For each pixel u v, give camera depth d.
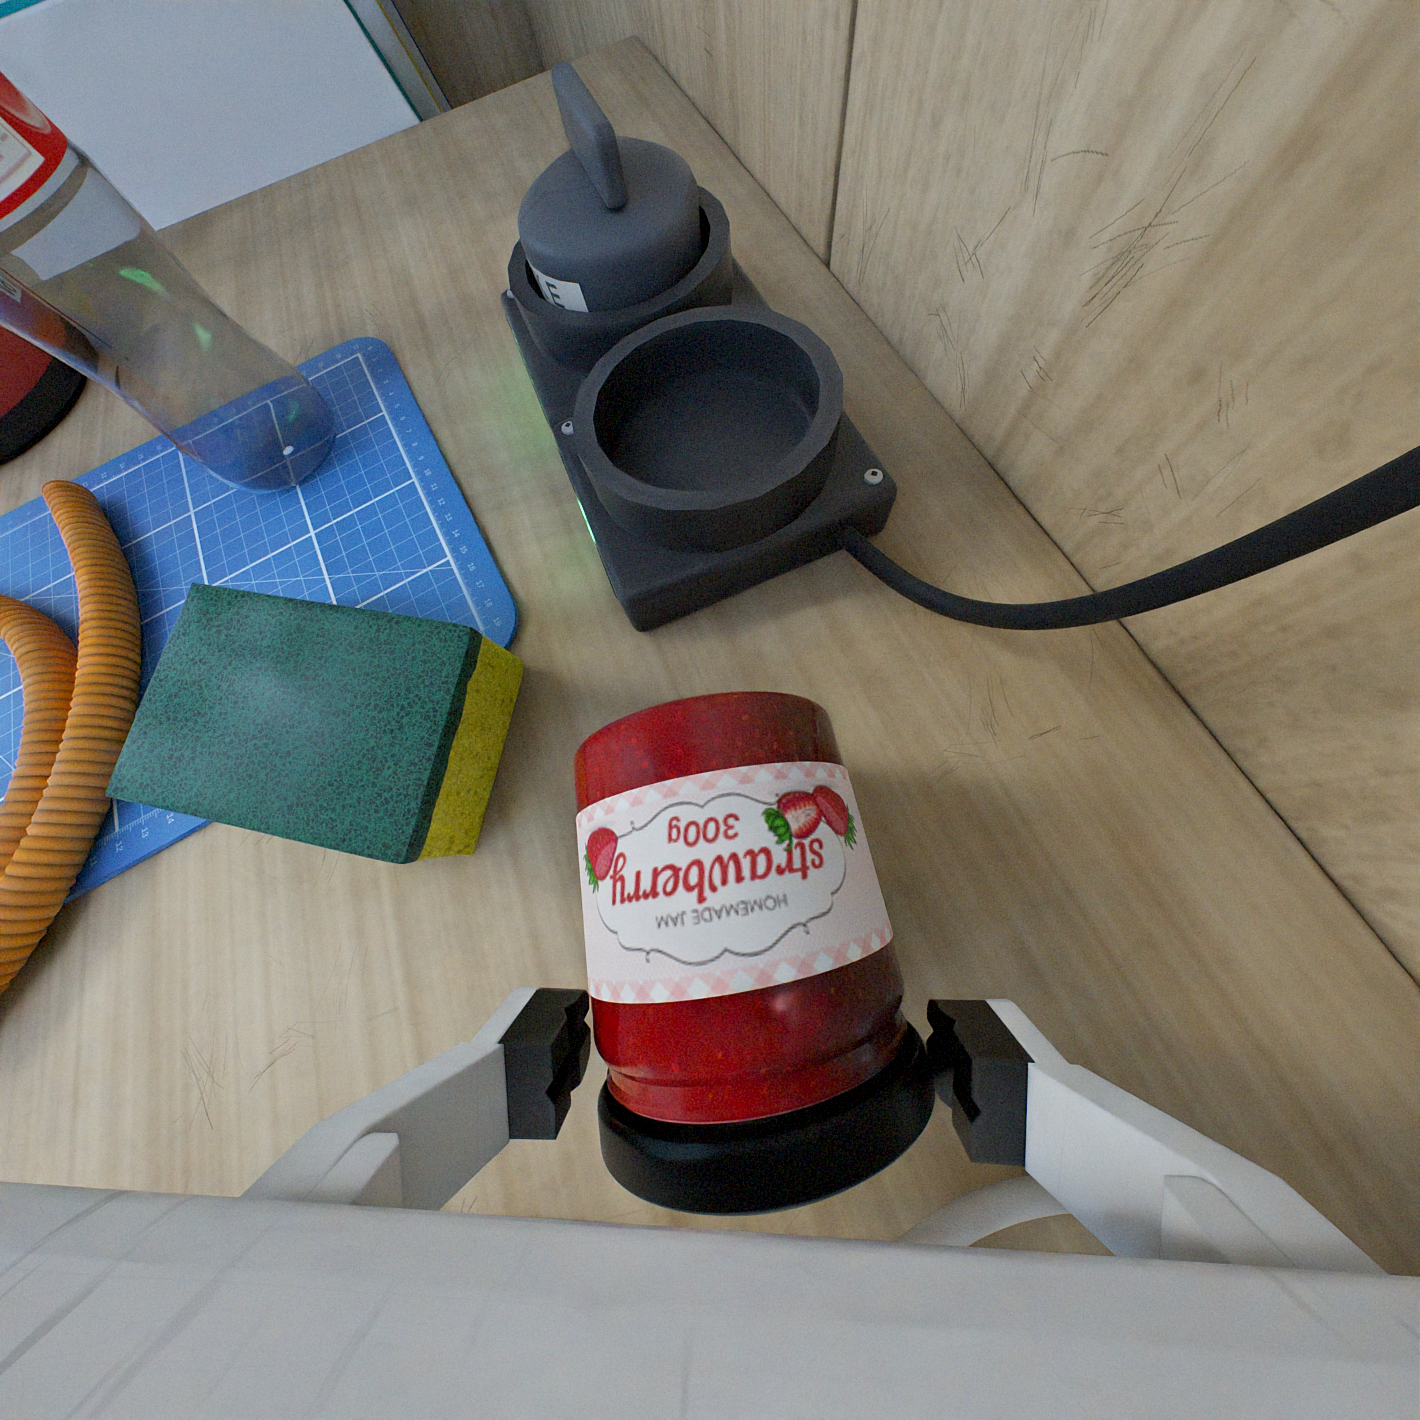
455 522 0.182
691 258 0.156
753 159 0.231
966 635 0.146
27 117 0.117
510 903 0.138
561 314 0.155
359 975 0.137
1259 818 0.122
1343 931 0.112
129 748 0.129
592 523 0.151
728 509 0.125
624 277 0.147
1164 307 0.104
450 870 0.143
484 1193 0.117
